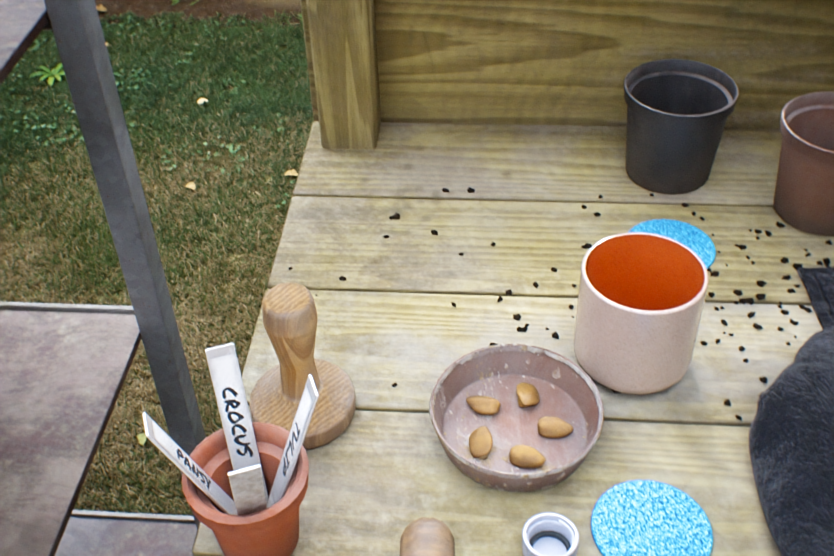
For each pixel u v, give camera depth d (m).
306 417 0.524
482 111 0.916
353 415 0.659
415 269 0.769
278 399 0.642
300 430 0.532
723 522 0.586
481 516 0.596
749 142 0.882
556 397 0.659
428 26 0.865
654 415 0.650
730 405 0.654
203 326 1.969
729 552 0.571
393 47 0.881
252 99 2.588
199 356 1.903
